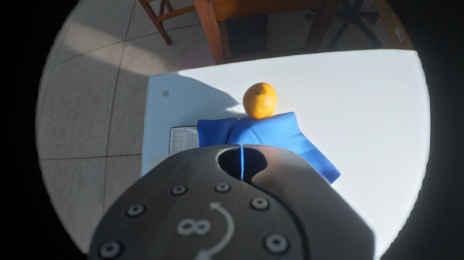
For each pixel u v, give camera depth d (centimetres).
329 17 66.2
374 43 100.3
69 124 123.4
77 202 104.4
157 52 129.9
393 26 102.2
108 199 102.4
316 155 23.0
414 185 20.6
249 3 62.6
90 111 123.5
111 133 115.3
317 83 26.9
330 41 113.7
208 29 70.2
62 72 142.6
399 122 23.5
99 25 152.7
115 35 143.6
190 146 25.9
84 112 124.1
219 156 8.1
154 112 29.1
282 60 28.8
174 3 144.3
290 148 23.1
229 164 9.4
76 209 103.1
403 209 20.0
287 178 5.3
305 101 26.3
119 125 116.2
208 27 69.2
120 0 159.8
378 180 21.8
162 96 29.8
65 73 141.2
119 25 146.9
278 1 62.1
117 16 151.8
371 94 25.3
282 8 65.3
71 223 100.5
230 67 29.7
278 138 22.4
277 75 28.1
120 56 134.7
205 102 28.4
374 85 25.6
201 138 24.6
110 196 102.8
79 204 103.8
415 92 24.3
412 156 21.8
